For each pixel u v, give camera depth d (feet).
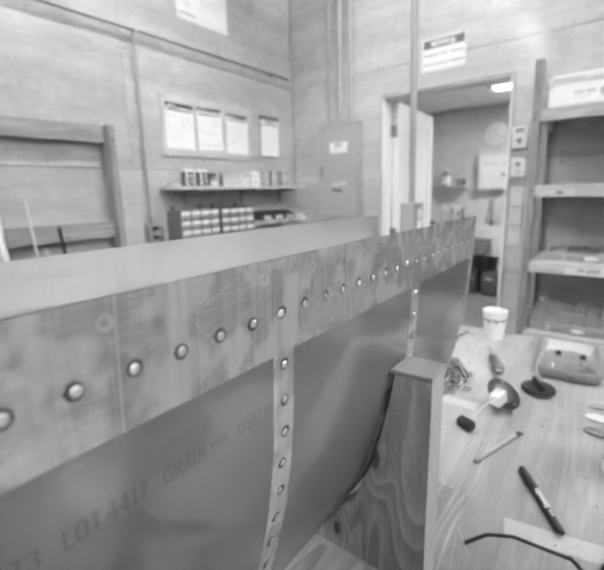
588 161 7.436
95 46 6.921
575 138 7.494
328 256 0.972
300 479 1.053
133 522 0.626
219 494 0.780
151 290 0.595
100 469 0.566
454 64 8.541
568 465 2.268
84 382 0.532
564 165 7.678
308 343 0.952
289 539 1.144
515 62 7.860
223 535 0.826
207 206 9.267
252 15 9.761
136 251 1.171
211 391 0.720
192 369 0.679
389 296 1.297
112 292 1.125
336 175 10.493
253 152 10.271
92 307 0.527
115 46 7.196
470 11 8.175
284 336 0.874
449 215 19.135
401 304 1.388
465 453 2.413
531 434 2.573
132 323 0.577
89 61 6.869
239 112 9.707
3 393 0.456
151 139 7.966
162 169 8.235
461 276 1.973
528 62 7.728
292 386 0.927
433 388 1.341
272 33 10.377
